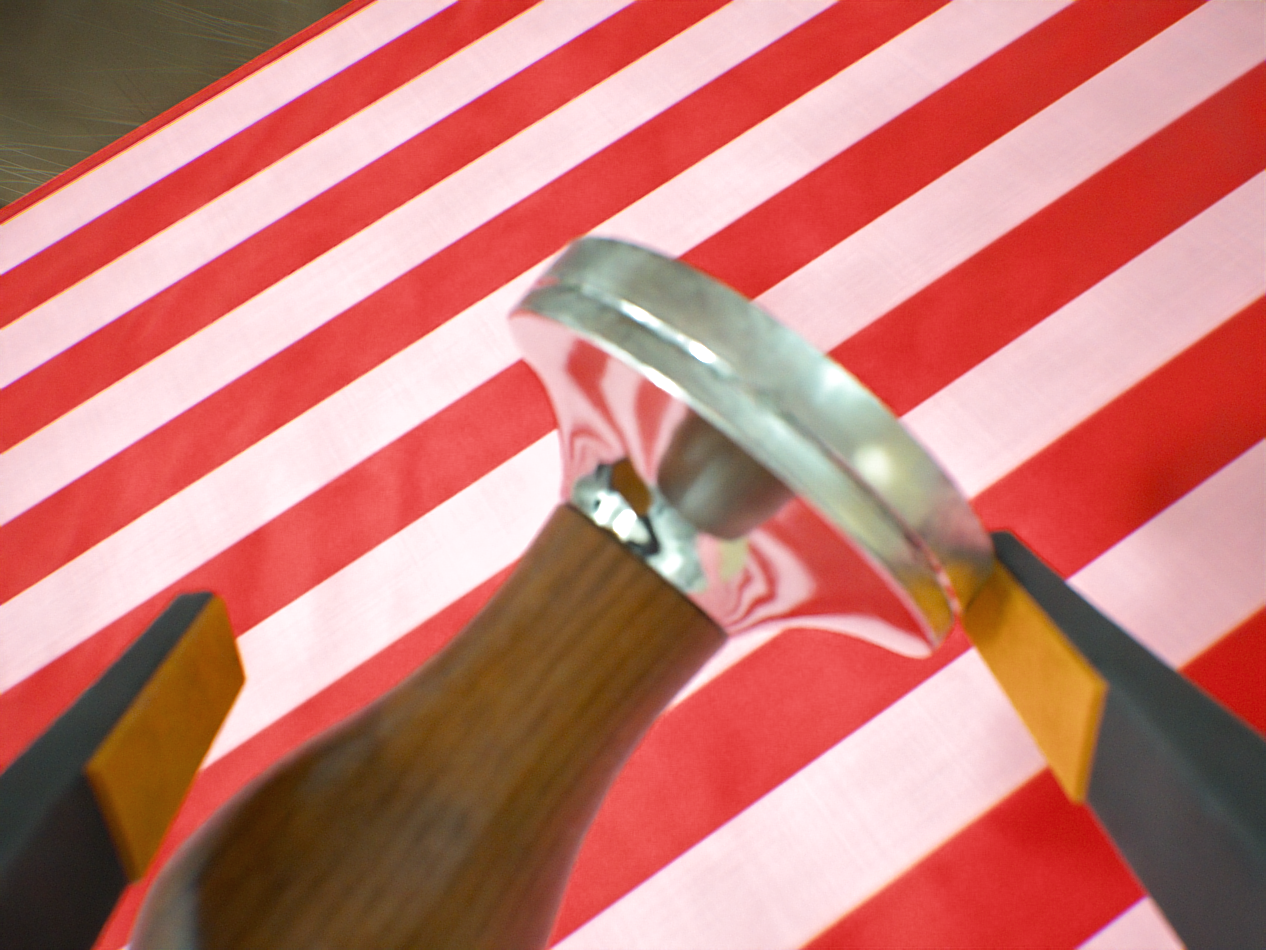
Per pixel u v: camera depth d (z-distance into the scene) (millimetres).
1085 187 278
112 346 338
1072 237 271
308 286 330
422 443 287
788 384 75
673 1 359
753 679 231
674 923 210
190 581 282
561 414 96
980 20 319
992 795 208
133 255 359
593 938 212
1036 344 257
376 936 79
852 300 277
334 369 309
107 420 321
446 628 256
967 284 271
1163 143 279
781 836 213
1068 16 311
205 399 315
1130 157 279
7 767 73
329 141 365
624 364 79
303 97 382
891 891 203
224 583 279
